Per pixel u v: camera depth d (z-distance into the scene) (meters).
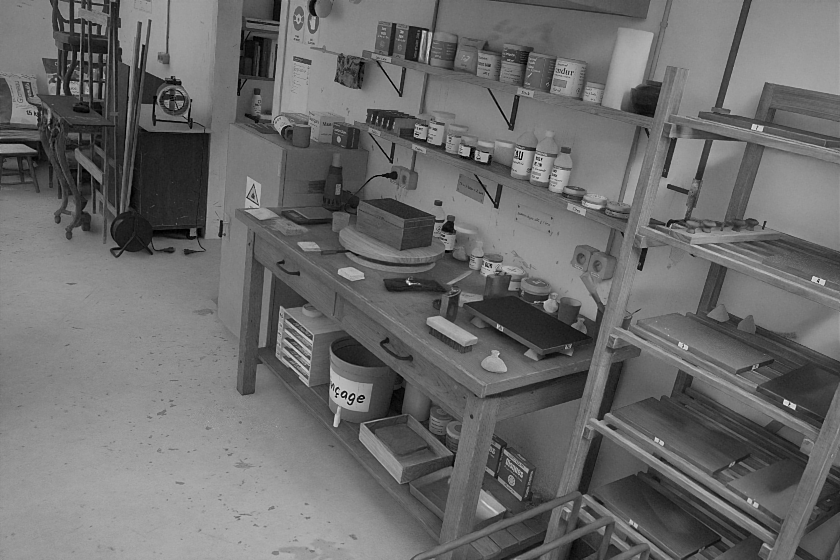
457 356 1.976
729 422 1.936
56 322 3.632
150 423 2.935
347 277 2.412
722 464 1.695
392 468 2.515
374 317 2.218
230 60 4.815
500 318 2.135
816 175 1.800
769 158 1.893
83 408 2.959
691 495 2.048
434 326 2.061
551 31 2.450
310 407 2.866
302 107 3.878
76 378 3.167
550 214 2.532
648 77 2.143
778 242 1.730
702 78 2.024
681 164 2.103
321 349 2.984
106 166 4.611
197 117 5.120
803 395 1.503
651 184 1.632
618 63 2.072
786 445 1.876
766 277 1.434
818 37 1.764
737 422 2.035
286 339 3.148
